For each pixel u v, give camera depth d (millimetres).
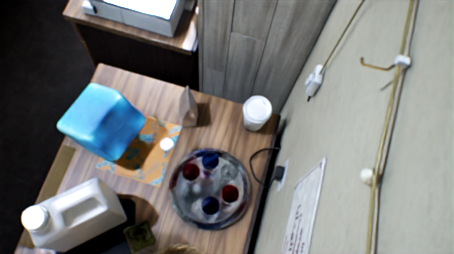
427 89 337
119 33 1463
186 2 1469
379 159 369
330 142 634
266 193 1349
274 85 1509
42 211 914
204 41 1359
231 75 1522
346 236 435
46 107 2268
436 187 277
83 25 1485
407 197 318
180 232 1208
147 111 1339
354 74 607
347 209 458
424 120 327
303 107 1050
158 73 1685
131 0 1349
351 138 523
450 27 323
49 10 2496
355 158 482
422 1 405
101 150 1113
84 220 979
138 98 1353
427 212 280
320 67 879
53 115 2254
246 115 1221
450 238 242
